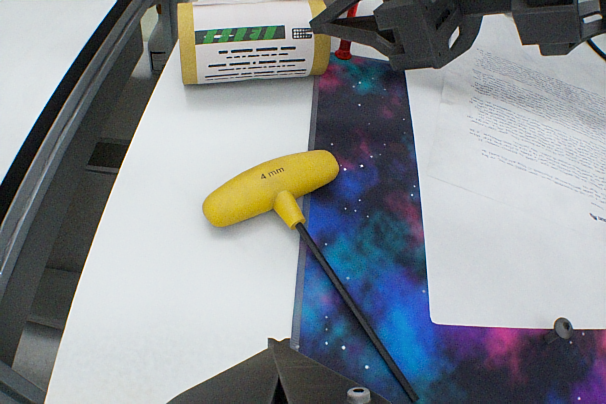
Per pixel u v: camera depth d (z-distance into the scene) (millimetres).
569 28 201
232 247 283
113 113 1212
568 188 344
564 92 431
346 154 338
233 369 103
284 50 339
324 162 303
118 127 1181
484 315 269
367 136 352
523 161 355
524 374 247
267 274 274
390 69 409
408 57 218
